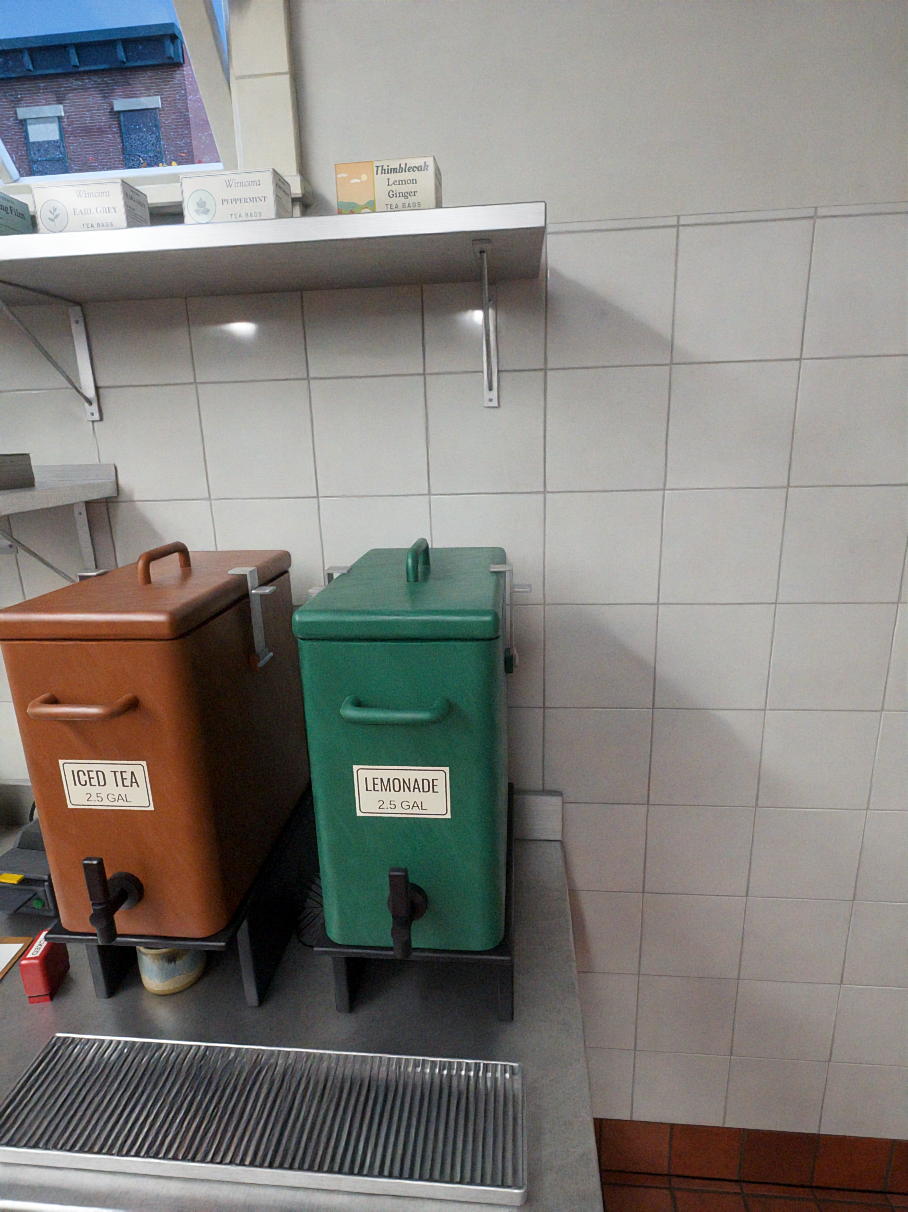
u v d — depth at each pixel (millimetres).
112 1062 832
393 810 756
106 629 731
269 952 966
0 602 1292
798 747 1215
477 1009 919
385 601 738
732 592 1152
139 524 1223
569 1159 727
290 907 1056
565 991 944
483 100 994
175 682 747
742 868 1292
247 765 915
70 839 811
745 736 1220
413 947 806
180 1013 927
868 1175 1463
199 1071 836
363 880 786
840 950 1319
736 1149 1478
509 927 838
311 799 1170
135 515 1219
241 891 893
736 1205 1455
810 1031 1376
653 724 1231
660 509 1127
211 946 827
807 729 1205
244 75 994
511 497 1145
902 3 916
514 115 995
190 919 826
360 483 1164
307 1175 700
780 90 956
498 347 1083
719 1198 1469
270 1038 884
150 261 875
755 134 973
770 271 1017
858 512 1098
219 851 829
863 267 1004
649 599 1169
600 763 1261
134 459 1191
